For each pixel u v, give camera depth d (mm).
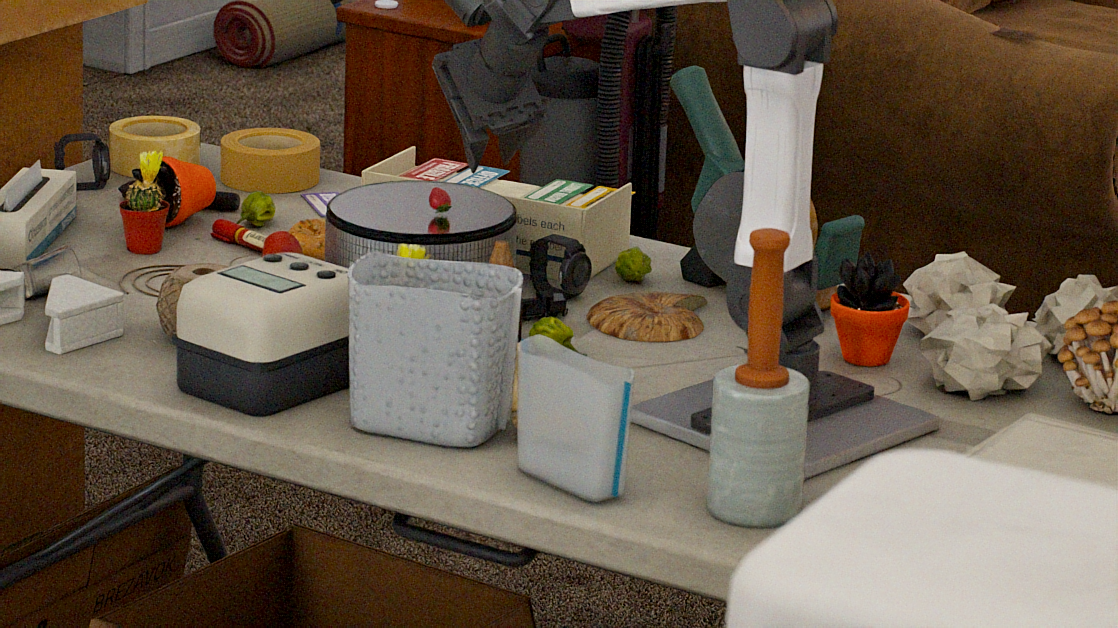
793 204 3019
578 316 3381
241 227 3564
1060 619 1563
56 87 3891
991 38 5113
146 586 3885
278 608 3785
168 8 7214
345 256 3350
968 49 5091
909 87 5088
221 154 3786
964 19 5155
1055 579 1610
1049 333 3295
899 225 5274
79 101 3935
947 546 1645
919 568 1616
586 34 4973
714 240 3465
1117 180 5043
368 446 2997
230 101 6936
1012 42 5106
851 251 3388
